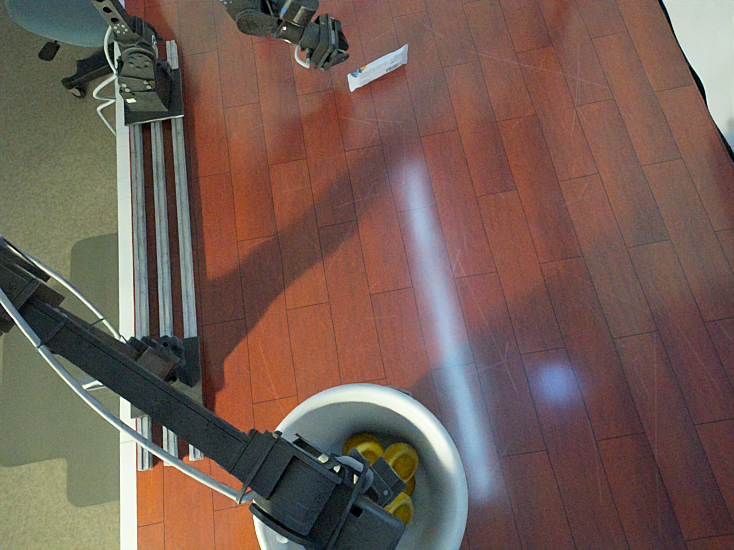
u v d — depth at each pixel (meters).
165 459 0.532
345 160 1.350
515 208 1.275
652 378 1.126
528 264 1.226
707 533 1.027
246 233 1.299
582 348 1.155
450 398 1.137
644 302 1.180
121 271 1.289
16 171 2.263
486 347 1.168
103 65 2.259
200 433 0.552
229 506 1.094
